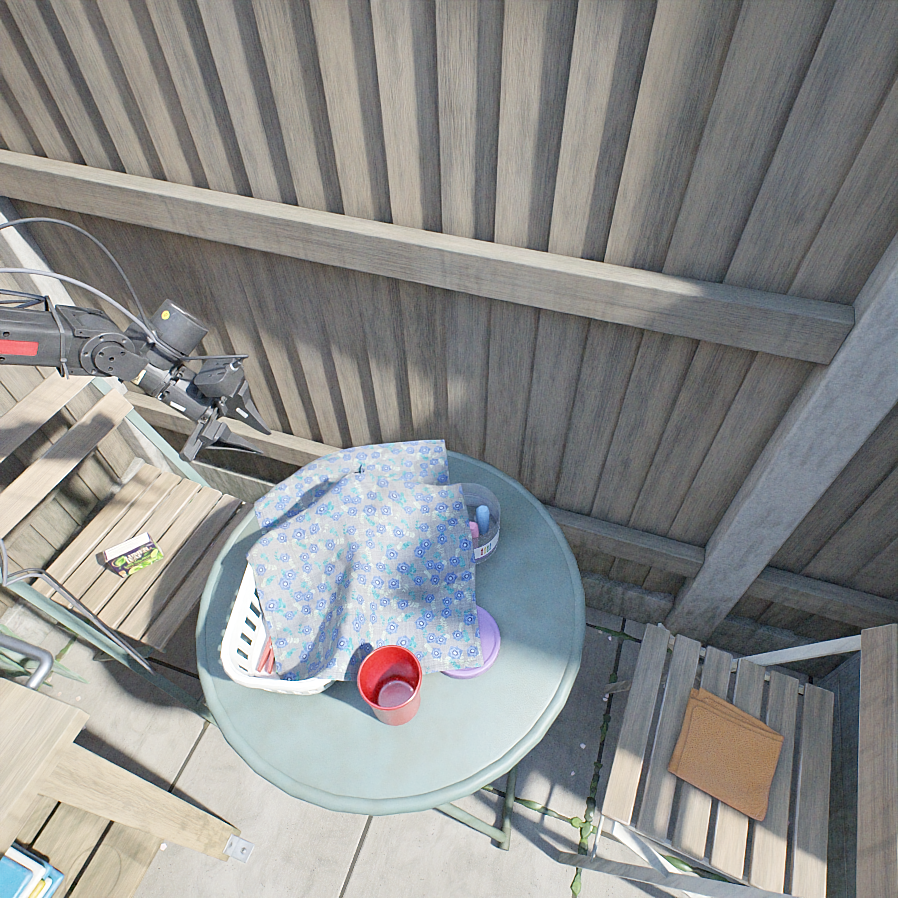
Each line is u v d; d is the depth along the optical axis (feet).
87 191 3.662
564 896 4.328
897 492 3.498
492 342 3.648
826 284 2.759
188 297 4.289
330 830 4.593
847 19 2.076
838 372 2.855
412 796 2.639
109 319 2.486
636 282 2.910
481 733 2.778
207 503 4.564
